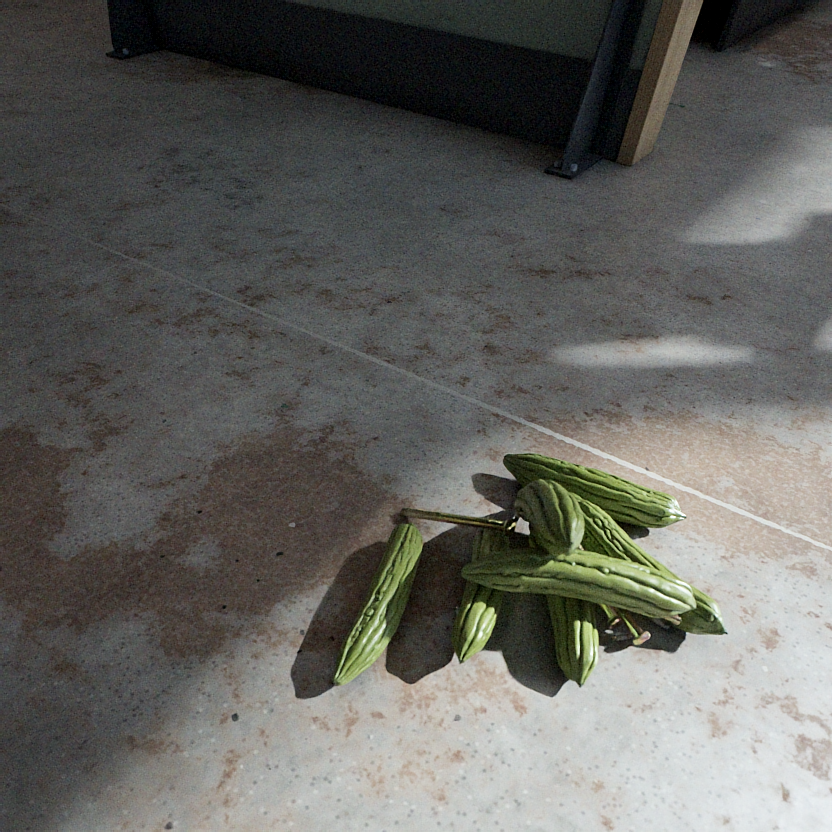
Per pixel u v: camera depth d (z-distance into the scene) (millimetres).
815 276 682
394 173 831
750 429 517
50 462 472
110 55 1124
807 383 559
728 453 498
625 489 417
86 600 395
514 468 452
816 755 343
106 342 572
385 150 881
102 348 566
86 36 1210
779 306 641
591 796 326
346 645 344
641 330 607
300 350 572
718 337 602
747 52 1252
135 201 758
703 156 895
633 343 592
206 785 325
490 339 591
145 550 422
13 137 877
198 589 403
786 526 450
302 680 364
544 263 686
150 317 600
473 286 651
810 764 340
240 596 400
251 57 1074
